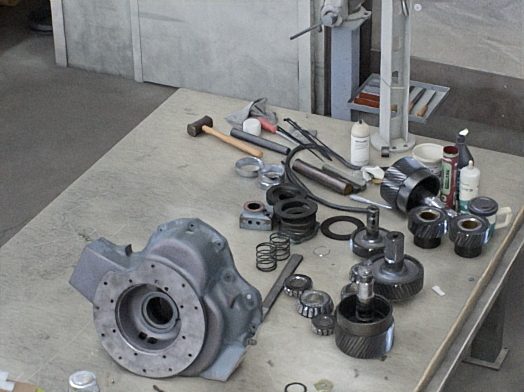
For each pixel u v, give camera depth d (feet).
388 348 13.639
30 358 13.651
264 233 15.513
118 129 23.278
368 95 20.957
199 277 13.024
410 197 15.932
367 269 13.293
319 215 15.808
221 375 13.310
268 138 17.345
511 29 22.226
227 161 16.880
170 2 23.636
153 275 13.108
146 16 23.990
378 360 13.543
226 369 13.307
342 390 13.164
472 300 14.371
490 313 17.351
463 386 17.394
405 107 16.903
